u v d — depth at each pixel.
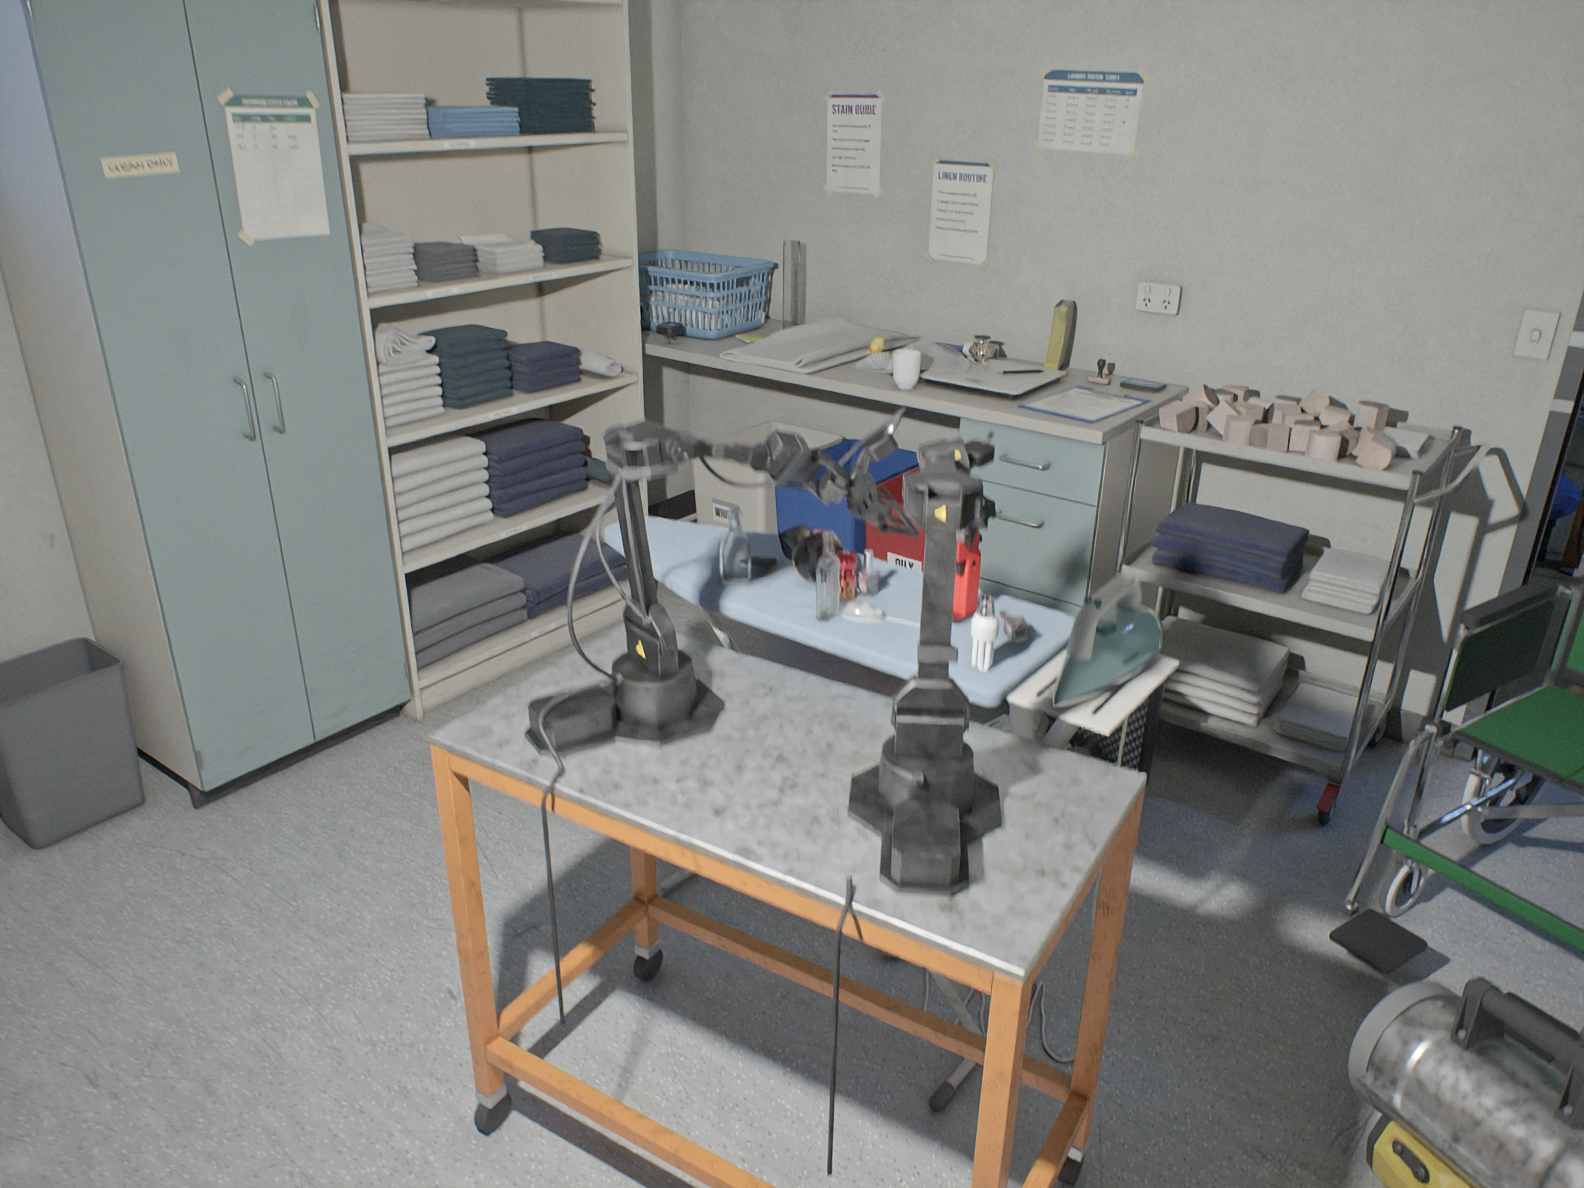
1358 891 2.455
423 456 3.222
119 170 2.354
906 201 3.723
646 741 1.713
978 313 3.694
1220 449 2.810
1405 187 2.877
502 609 3.557
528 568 3.788
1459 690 2.480
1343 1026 2.312
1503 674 2.579
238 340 2.638
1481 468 2.971
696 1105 2.115
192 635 2.731
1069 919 1.442
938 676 1.509
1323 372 3.127
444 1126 2.065
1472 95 2.736
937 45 3.495
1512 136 2.714
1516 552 2.978
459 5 3.341
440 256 3.092
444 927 2.543
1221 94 3.063
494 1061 1.965
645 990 2.377
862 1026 2.295
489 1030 1.967
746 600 2.057
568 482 3.664
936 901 1.405
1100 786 1.637
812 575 2.077
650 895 2.314
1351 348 3.067
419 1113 2.090
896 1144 2.043
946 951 1.344
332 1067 2.183
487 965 1.923
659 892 2.626
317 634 2.999
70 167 2.284
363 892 2.646
